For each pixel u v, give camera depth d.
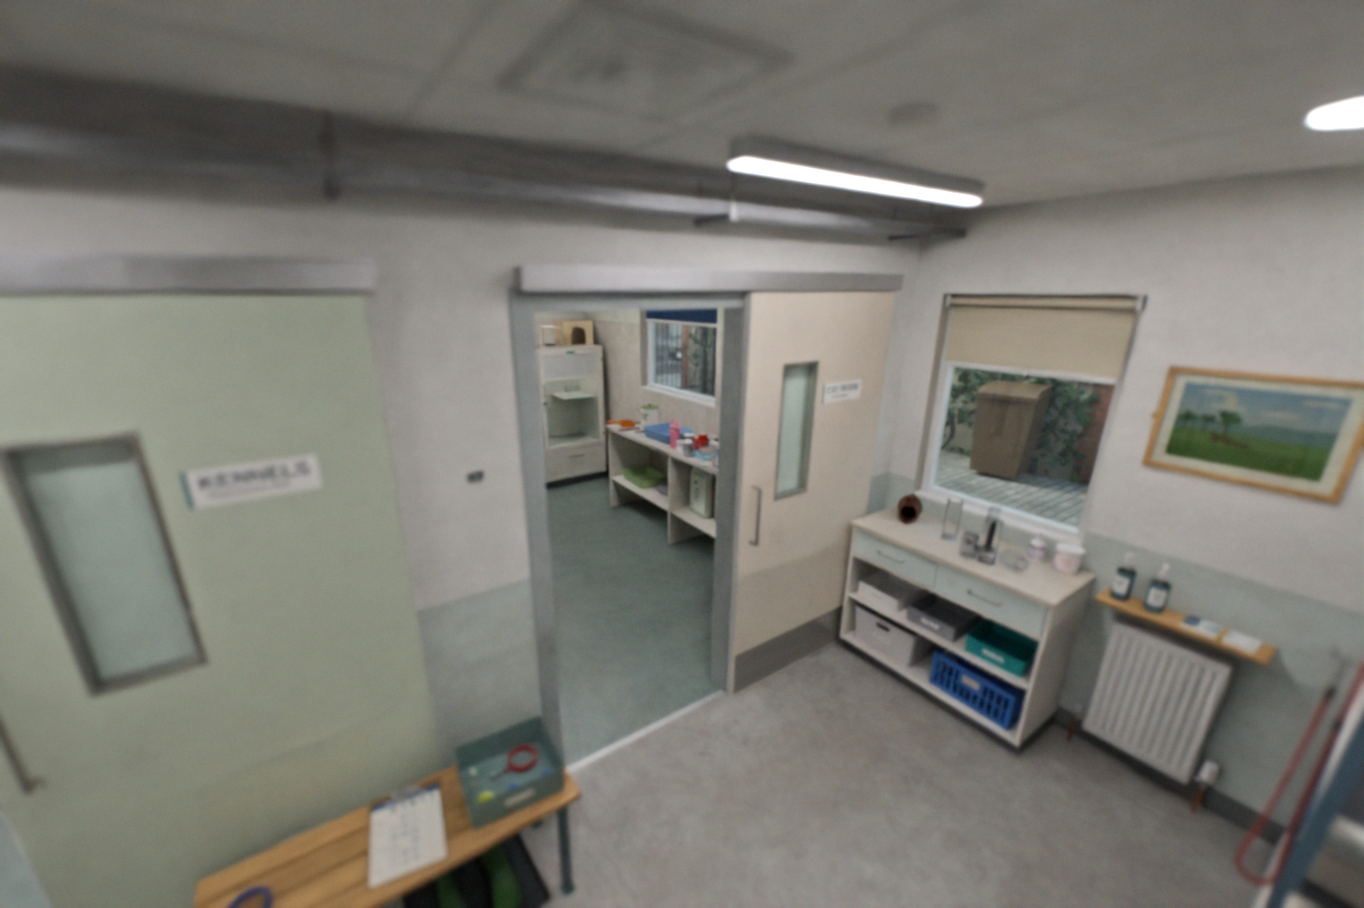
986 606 2.523
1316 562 1.929
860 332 2.737
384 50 0.902
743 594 2.757
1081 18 0.798
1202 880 2.022
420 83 1.045
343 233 1.491
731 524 2.662
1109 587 2.461
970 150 1.553
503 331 1.801
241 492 1.467
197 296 1.316
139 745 1.486
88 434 1.272
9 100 1.119
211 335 1.349
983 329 2.770
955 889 1.993
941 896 1.970
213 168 1.169
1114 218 2.227
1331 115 1.219
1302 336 1.867
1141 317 2.270
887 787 2.402
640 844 2.156
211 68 0.974
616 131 1.363
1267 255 1.901
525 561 2.071
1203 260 2.034
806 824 2.236
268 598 1.569
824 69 0.982
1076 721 2.667
